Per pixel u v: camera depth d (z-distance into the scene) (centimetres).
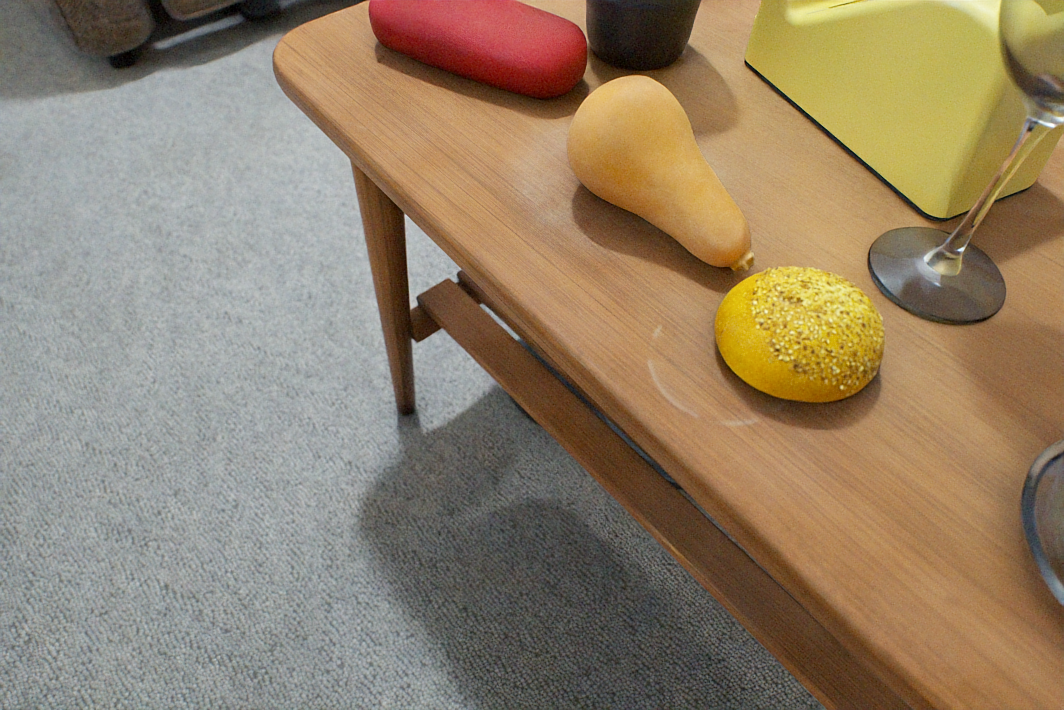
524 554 71.7
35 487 74.9
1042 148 39.0
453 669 64.9
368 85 46.5
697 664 65.7
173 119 114.5
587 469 58.5
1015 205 40.6
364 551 71.5
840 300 31.0
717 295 35.8
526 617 67.9
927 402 32.2
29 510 73.3
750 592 52.0
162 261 95.3
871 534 28.2
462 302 68.6
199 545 71.5
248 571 70.0
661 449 30.9
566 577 70.3
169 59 125.1
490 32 44.0
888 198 40.7
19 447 77.7
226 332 88.2
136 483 75.4
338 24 51.1
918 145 38.4
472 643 66.3
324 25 50.9
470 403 82.6
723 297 35.8
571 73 44.0
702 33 51.5
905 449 30.6
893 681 25.8
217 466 76.9
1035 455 30.6
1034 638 25.9
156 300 91.1
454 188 40.4
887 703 47.7
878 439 30.9
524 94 45.2
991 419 31.7
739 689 64.4
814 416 31.6
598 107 35.2
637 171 35.2
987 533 28.4
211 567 70.1
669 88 47.1
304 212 101.8
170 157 108.6
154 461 77.1
